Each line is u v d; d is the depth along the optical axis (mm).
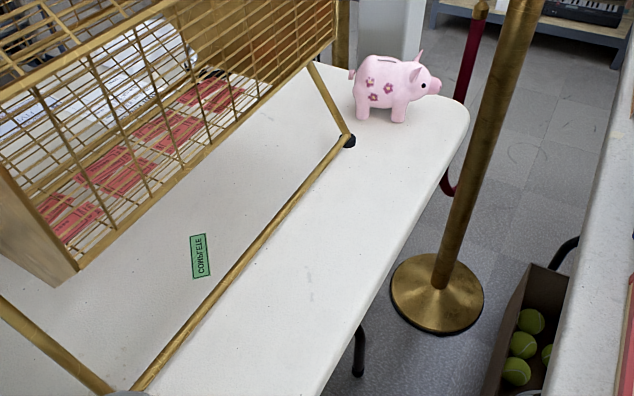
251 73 509
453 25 2298
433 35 2236
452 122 576
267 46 470
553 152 1629
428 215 1447
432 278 1190
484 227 1406
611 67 1976
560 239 1366
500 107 761
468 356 1130
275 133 572
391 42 840
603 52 2076
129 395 252
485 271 1297
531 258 1323
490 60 2062
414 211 478
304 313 400
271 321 395
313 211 481
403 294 1222
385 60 550
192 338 387
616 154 525
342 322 393
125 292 420
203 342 384
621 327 381
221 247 452
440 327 1161
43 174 534
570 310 396
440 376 1098
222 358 374
